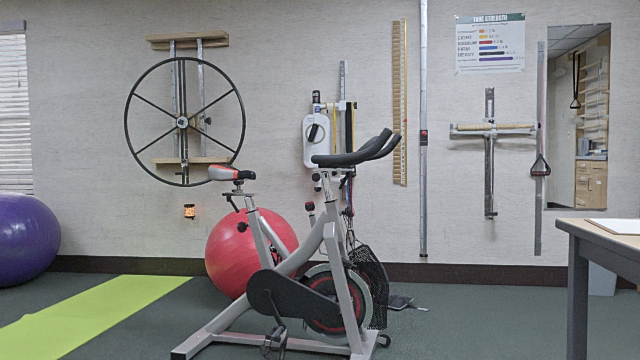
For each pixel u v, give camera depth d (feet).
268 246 6.900
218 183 11.109
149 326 8.002
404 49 10.146
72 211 11.799
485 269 10.210
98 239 11.732
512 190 10.026
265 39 10.688
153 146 11.319
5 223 9.826
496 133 9.852
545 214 9.948
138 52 11.219
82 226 11.781
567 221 3.724
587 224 3.554
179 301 9.375
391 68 10.270
